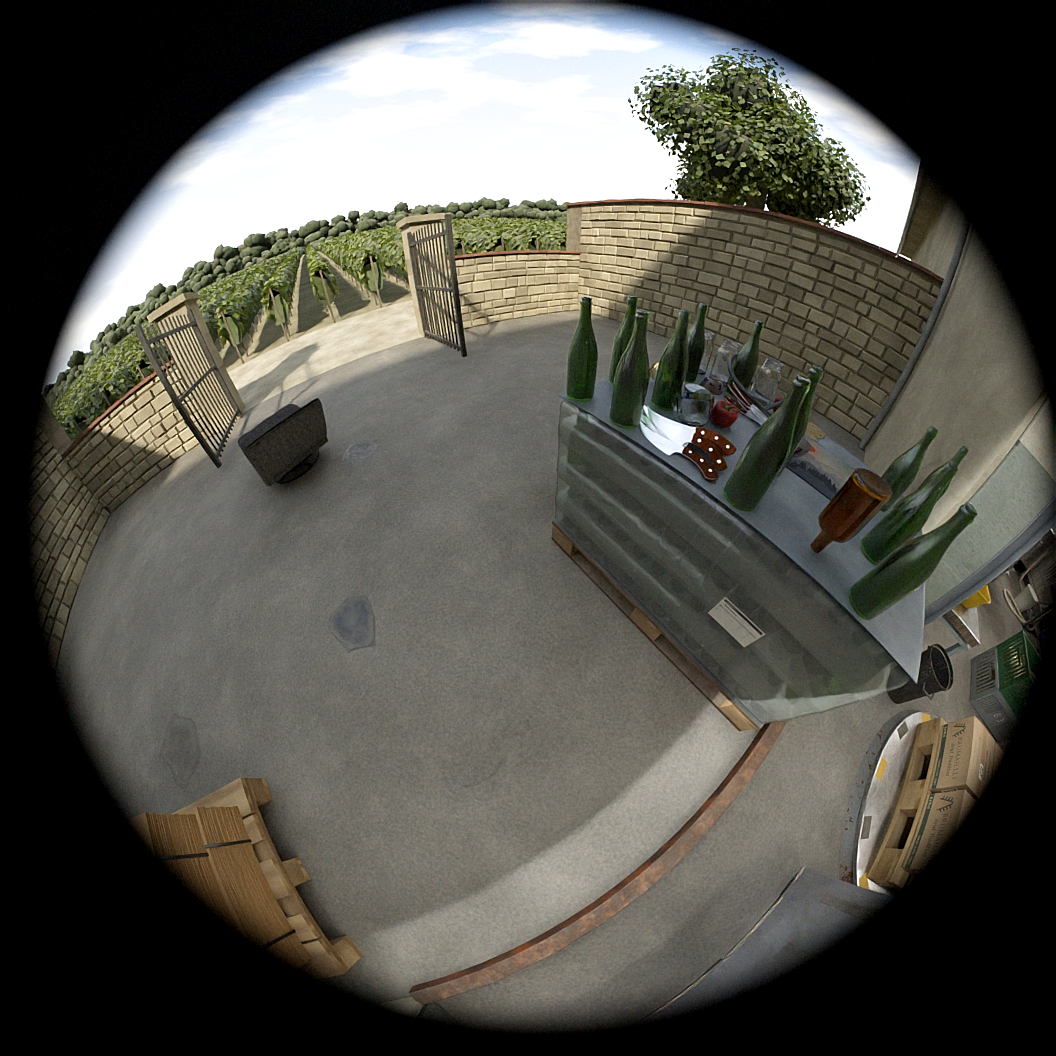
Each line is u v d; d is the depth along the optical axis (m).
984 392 0.360
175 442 2.088
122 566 1.103
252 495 1.678
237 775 0.576
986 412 0.347
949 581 0.514
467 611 1.198
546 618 1.184
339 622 1.122
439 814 0.673
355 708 0.891
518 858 0.586
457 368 2.932
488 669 1.040
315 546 1.393
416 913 0.401
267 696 0.845
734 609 0.658
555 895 0.492
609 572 1.159
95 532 1.213
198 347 1.684
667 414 0.814
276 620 1.088
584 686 1.000
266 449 1.318
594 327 4.131
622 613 1.194
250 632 1.023
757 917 0.306
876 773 0.505
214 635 0.967
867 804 0.434
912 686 0.629
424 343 3.715
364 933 0.293
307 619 1.114
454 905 0.445
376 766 0.757
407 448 1.960
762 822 0.575
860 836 0.355
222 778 0.539
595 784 0.762
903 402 1.472
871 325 1.654
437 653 1.072
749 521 0.543
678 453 0.686
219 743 0.636
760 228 2.008
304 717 0.826
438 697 0.957
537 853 0.600
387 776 0.739
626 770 0.788
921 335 1.142
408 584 1.272
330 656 1.016
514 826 0.664
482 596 1.246
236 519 1.516
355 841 0.549
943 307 0.839
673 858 0.528
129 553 1.206
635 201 2.879
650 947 0.315
